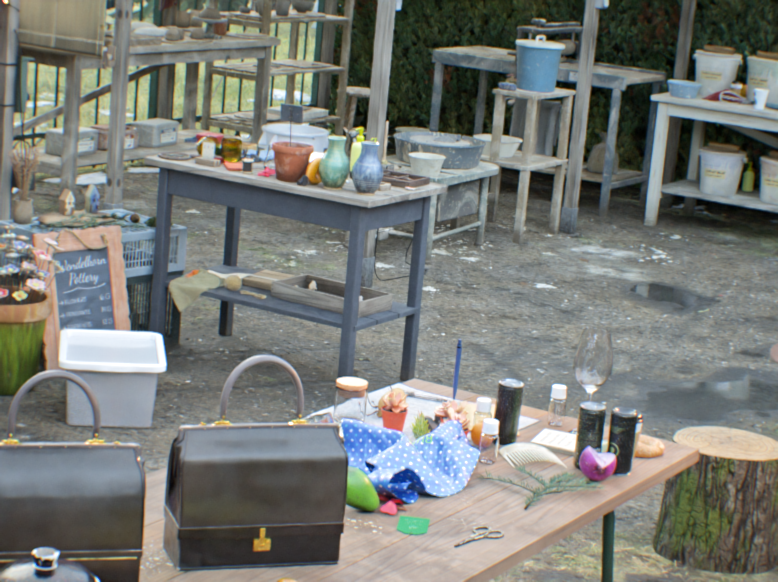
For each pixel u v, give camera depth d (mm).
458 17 12191
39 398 6407
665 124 10648
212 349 7240
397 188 6744
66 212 7055
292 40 12094
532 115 9744
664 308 8668
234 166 6822
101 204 9946
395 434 3548
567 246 9946
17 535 2794
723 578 5273
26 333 6349
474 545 3213
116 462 2845
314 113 11827
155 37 9960
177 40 10116
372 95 8318
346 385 3816
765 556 5358
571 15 11791
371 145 6505
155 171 11076
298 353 7296
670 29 11455
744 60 11228
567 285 8977
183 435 2982
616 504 3556
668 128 11325
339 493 3041
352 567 3062
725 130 11362
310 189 6565
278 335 7544
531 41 9952
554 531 3327
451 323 8007
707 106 10452
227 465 2970
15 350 6349
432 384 4201
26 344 6365
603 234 10384
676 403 7067
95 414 2837
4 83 7805
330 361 7221
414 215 6848
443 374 7180
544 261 9497
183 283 7015
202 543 2981
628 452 3657
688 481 5338
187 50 10147
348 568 3056
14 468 2795
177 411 6400
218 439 2990
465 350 7573
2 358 6347
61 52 9426
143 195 10311
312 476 3020
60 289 6693
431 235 9141
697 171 11207
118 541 2841
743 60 11222
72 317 6731
